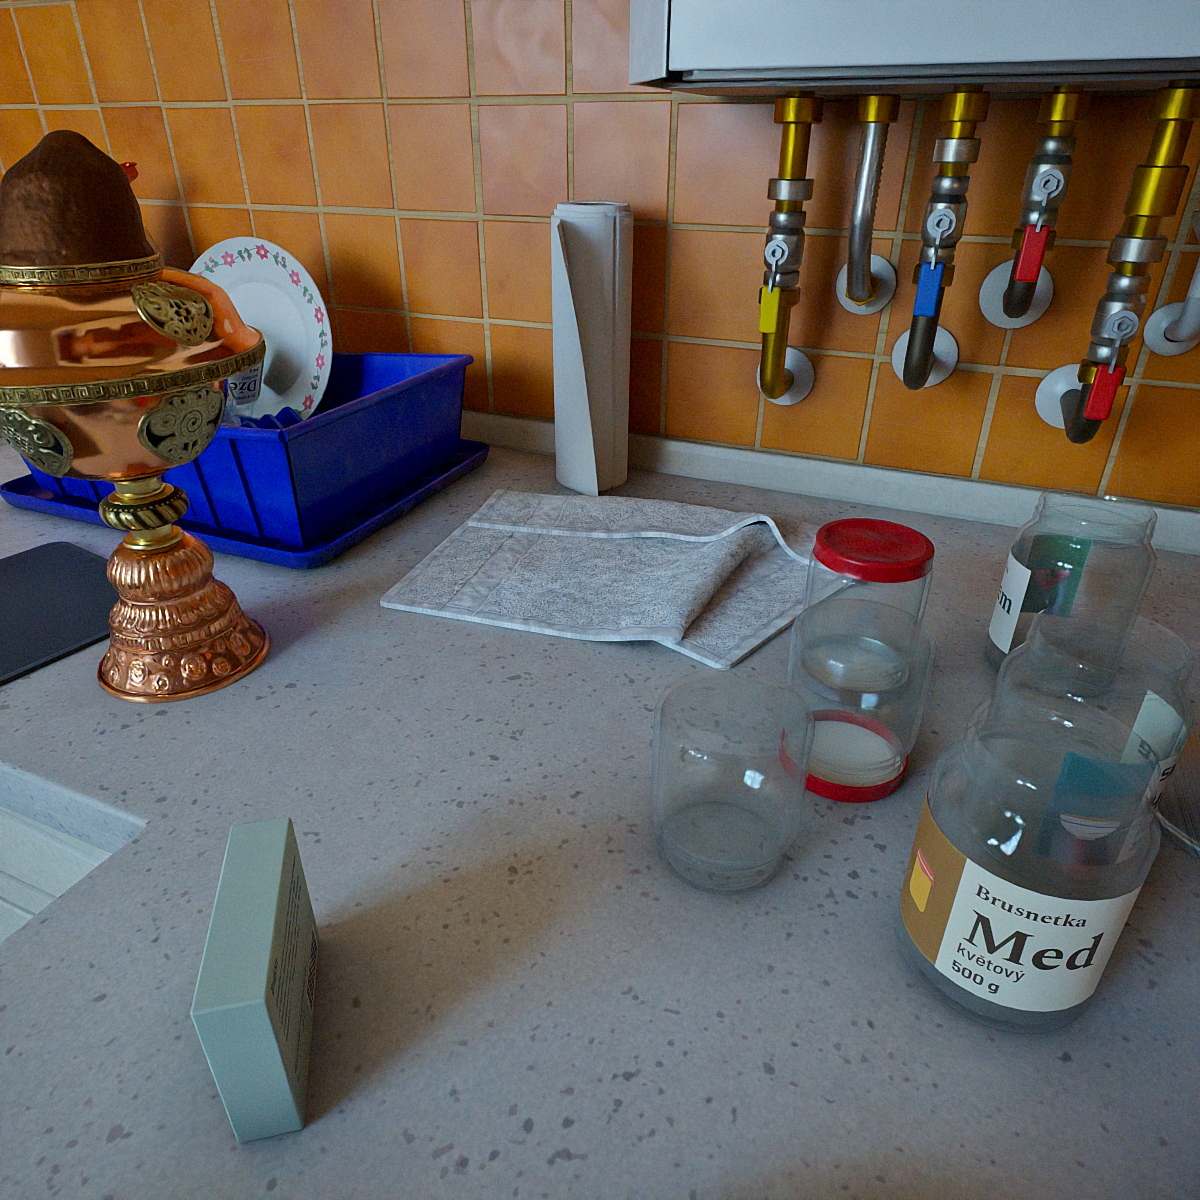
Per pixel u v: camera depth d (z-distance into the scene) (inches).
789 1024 12.55
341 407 25.83
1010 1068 11.97
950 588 24.80
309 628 22.62
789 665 21.13
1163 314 24.88
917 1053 12.16
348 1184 10.61
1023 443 28.27
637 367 32.64
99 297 15.50
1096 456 27.54
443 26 29.86
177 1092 11.62
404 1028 12.47
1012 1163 10.86
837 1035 12.40
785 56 17.60
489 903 14.51
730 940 13.86
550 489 31.67
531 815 16.40
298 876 12.58
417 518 29.20
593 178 30.11
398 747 18.22
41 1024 12.50
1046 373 27.09
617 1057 12.09
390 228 34.30
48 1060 12.01
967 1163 10.85
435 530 28.31
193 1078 11.79
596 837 15.89
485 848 15.64
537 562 25.84
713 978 13.23
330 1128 11.20
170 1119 11.30
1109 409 21.46
